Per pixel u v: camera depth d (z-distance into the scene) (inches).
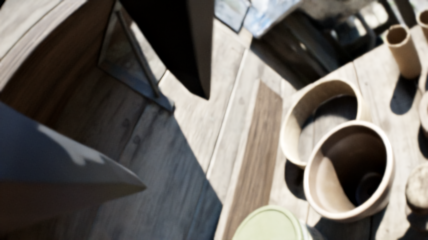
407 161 8.37
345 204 9.50
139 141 13.48
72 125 11.14
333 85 14.49
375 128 7.43
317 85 15.30
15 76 4.11
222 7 29.54
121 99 13.55
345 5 23.62
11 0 9.09
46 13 11.35
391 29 9.30
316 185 9.70
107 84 13.23
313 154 10.02
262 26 29.47
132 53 15.02
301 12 27.37
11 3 9.11
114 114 12.98
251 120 17.92
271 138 18.64
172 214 13.13
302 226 9.39
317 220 11.85
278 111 20.47
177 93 16.28
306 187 9.35
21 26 9.79
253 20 30.71
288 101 21.00
